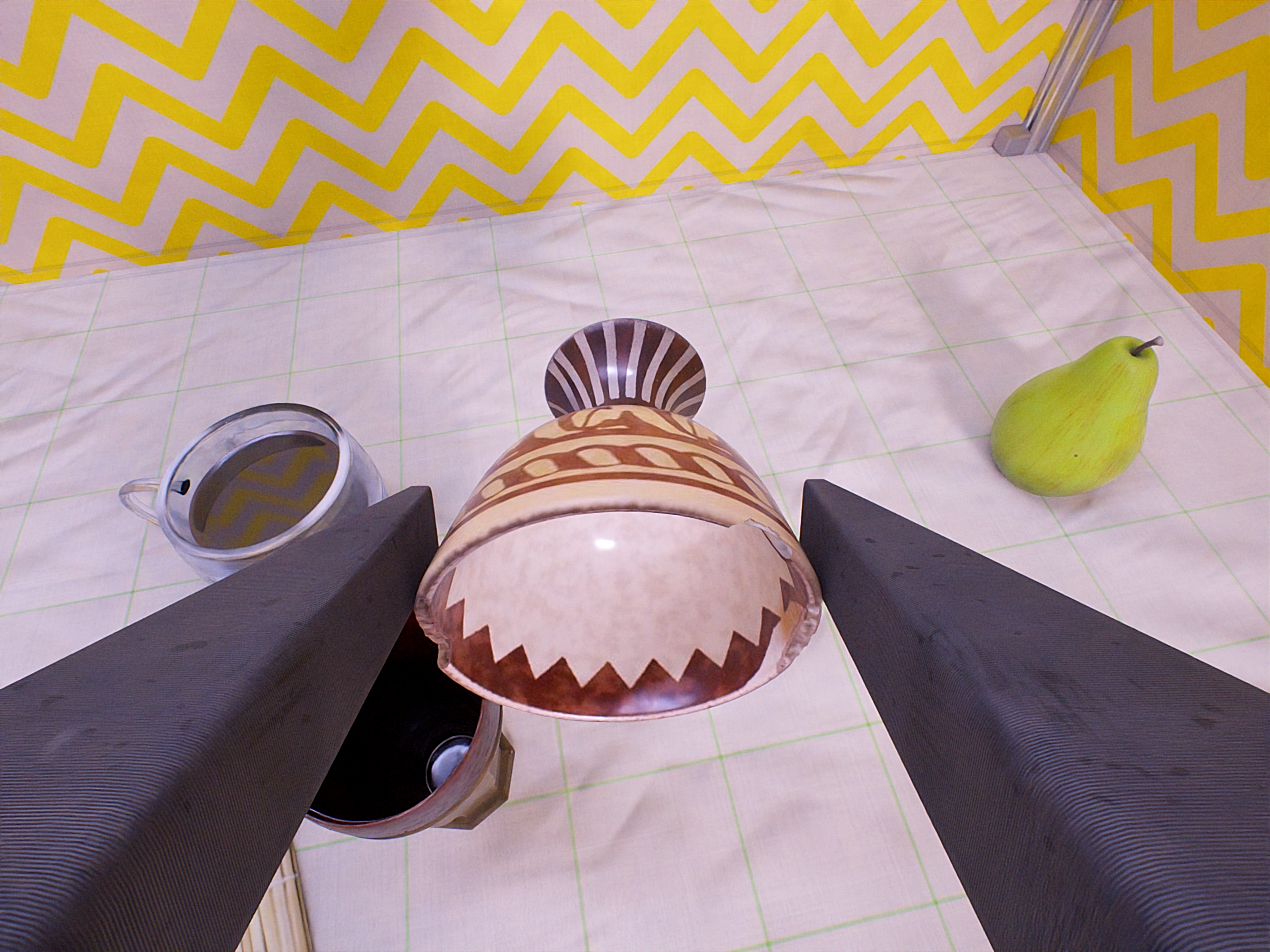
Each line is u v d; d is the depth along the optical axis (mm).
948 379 434
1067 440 339
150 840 55
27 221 469
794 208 534
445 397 435
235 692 70
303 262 511
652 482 103
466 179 507
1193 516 375
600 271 498
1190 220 455
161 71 412
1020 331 456
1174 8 441
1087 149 527
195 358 459
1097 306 467
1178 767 57
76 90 411
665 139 512
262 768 71
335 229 519
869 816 297
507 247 516
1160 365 436
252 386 444
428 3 410
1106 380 319
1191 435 406
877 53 490
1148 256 491
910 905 279
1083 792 55
